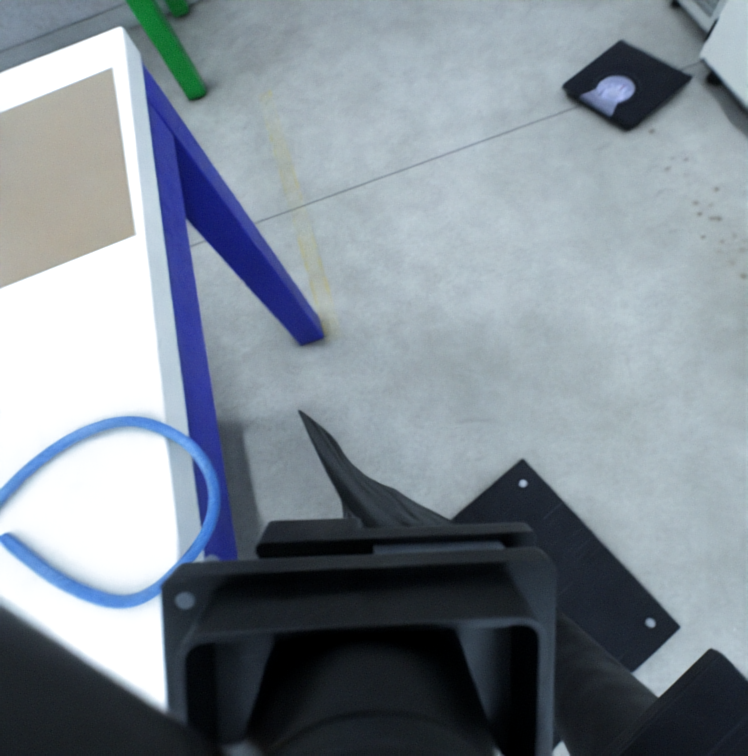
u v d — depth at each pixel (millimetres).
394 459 1228
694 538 1050
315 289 1464
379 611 98
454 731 75
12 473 375
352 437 1269
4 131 541
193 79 1808
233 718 110
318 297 1452
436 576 112
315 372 1359
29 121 540
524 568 114
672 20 1625
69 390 395
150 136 547
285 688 86
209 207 790
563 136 1520
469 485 1173
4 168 517
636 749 254
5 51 2106
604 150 1474
